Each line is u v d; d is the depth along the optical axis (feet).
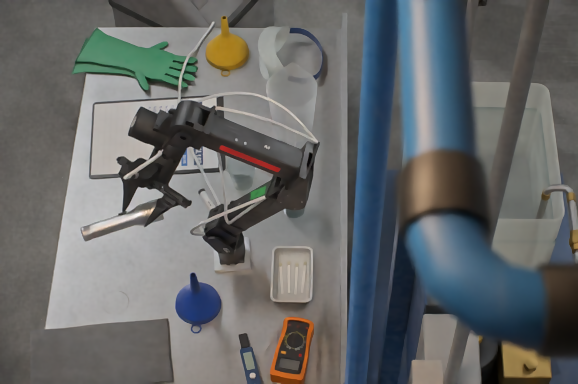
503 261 0.991
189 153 8.804
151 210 7.407
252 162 7.123
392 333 7.296
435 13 1.147
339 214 8.487
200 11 10.504
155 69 9.220
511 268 0.986
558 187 8.167
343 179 8.423
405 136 1.094
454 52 1.124
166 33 9.524
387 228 9.865
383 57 2.312
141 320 8.016
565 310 0.954
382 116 2.476
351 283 3.116
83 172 8.740
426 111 1.082
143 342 7.897
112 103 9.095
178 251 8.330
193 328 7.975
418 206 1.022
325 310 8.039
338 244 8.341
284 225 8.441
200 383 7.738
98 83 9.234
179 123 6.928
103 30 9.559
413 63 1.125
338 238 8.370
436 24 1.139
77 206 8.565
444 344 5.985
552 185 8.182
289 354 7.739
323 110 9.035
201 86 9.194
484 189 1.039
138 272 8.236
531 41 3.658
